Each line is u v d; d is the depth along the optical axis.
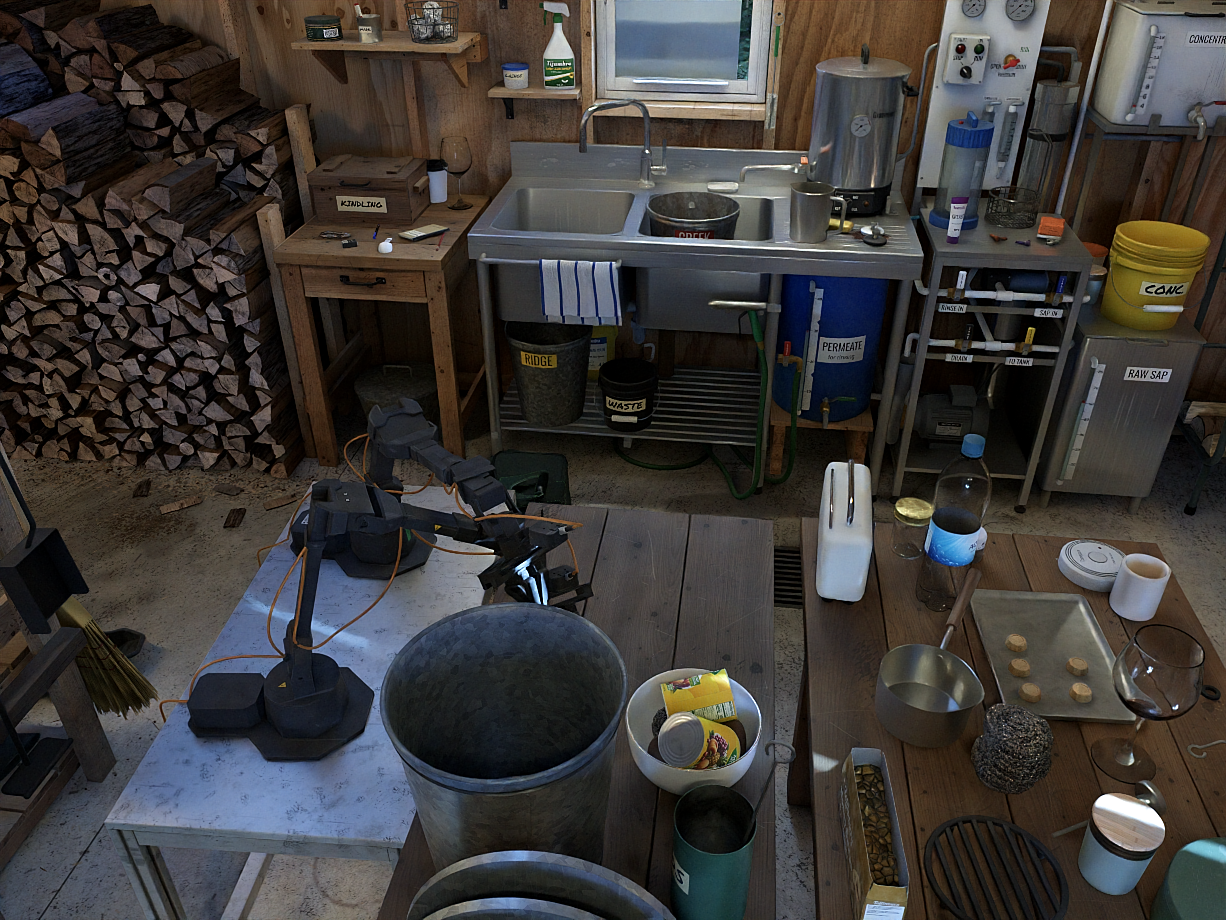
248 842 1.489
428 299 3.102
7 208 3.077
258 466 3.429
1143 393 3.010
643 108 3.213
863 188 3.035
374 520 1.467
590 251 2.934
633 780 1.454
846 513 1.715
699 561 1.897
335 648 1.807
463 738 1.370
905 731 1.456
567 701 1.353
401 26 3.273
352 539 2.013
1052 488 3.230
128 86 3.129
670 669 1.650
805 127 3.360
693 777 1.352
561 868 0.964
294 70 3.484
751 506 3.303
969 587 1.611
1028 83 3.046
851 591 1.709
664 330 3.578
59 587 2.023
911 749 1.465
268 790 1.536
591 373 3.644
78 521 3.231
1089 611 1.710
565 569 1.578
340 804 1.514
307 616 1.546
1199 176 2.979
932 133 3.162
